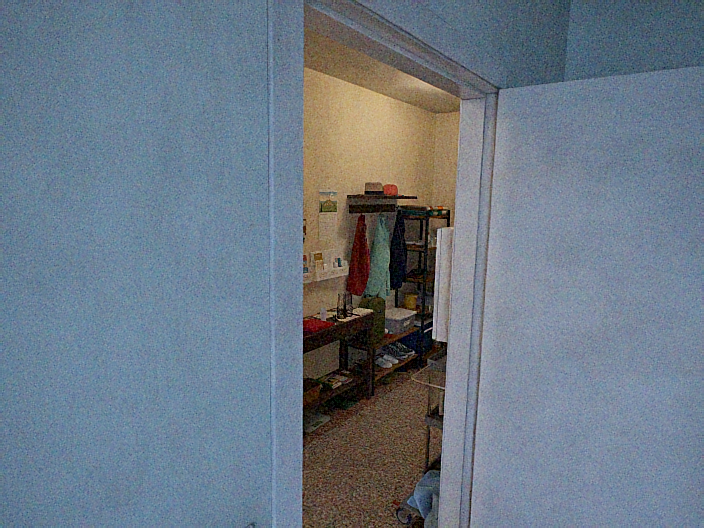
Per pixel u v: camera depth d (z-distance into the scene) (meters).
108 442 0.521
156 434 0.570
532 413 1.433
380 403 4.004
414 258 5.235
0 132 0.409
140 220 0.523
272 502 0.752
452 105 4.796
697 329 1.162
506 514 1.523
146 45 0.507
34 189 0.435
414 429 3.567
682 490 1.221
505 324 1.451
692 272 1.155
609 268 1.262
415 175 5.045
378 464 3.093
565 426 1.379
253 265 0.670
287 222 0.703
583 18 1.996
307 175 3.615
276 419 0.730
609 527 1.339
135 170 0.512
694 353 1.171
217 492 0.661
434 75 1.198
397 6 0.886
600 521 1.352
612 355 1.282
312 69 3.524
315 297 3.858
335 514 2.600
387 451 3.253
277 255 0.693
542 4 1.683
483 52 1.255
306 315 3.788
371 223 4.433
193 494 0.626
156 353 0.558
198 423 0.620
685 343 1.180
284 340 0.726
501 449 1.507
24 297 0.438
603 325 1.287
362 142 4.170
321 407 3.906
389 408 3.913
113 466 0.528
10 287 0.428
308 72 3.500
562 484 1.404
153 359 0.555
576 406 1.354
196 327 0.601
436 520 2.259
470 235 1.527
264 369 0.712
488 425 1.524
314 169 3.675
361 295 4.221
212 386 0.633
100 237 0.489
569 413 1.368
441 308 1.764
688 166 1.135
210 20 0.569
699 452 1.189
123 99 0.493
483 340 1.500
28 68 0.421
